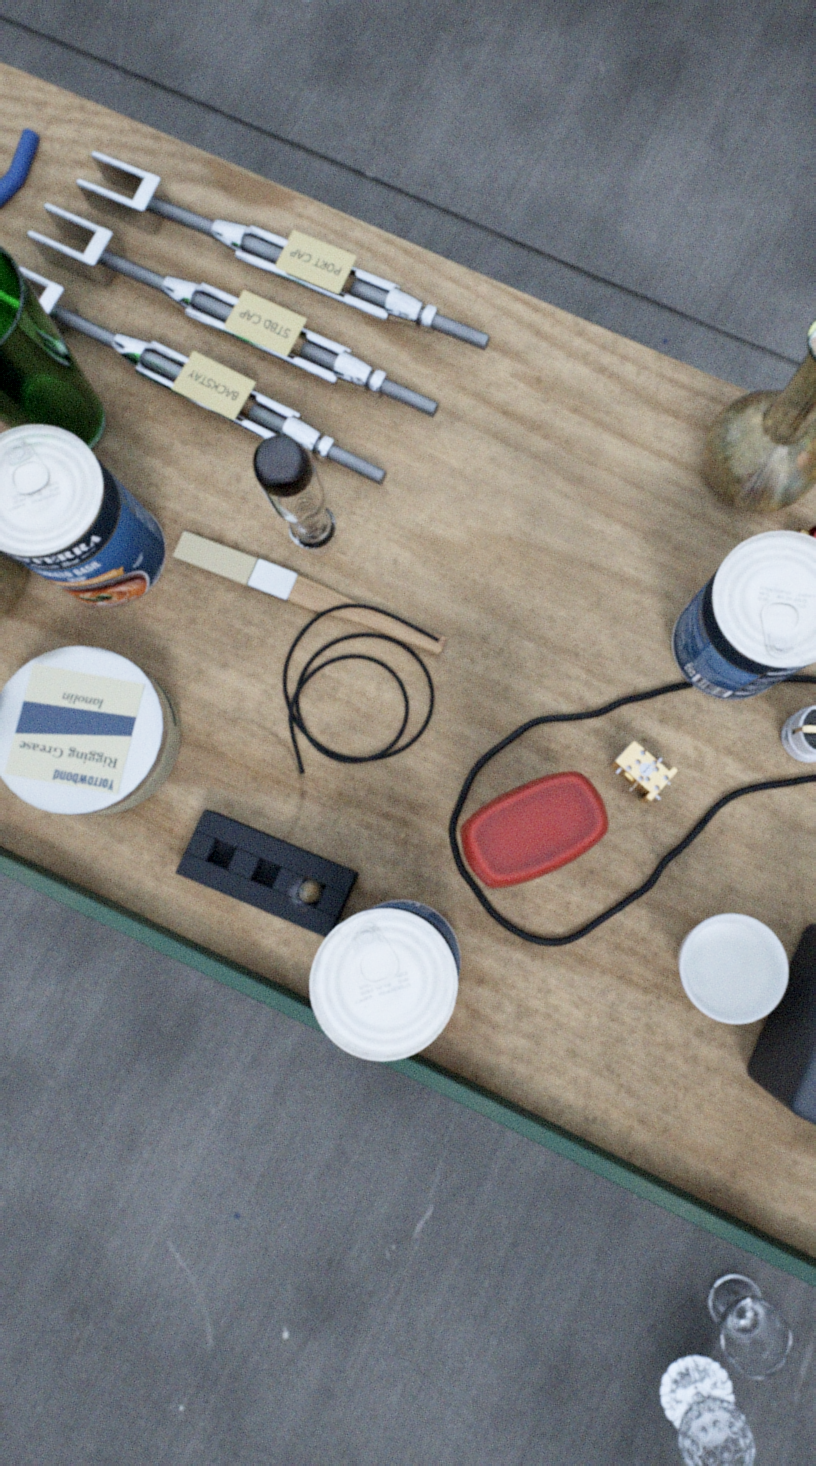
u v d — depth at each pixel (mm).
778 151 1622
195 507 661
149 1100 1413
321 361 657
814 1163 597
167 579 654
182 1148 1403
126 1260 1382
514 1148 1399
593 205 1611
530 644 645
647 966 615
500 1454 1343
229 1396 1356
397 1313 1370
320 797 632
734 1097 603
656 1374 1356
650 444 665
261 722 639
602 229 1605
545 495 660
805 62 1645
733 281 1590
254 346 661
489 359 674
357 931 510
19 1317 1373
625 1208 1387
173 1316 1371
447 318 660
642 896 621
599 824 463
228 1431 1350
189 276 685
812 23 1656
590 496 660
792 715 633
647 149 1625
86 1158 1402
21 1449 1349
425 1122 1405
